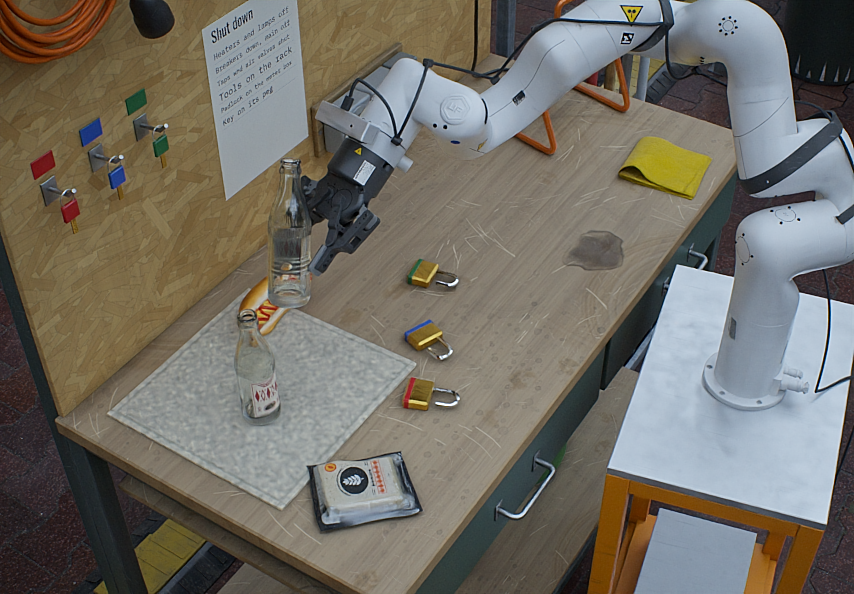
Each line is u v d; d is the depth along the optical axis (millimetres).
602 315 1816
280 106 1839
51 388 1621
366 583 1449
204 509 1548
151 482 1592
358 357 1743
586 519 2393
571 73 1470
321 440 1621
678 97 3922
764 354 1631
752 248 1520
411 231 1972
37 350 1576
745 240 1530
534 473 1750
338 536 1504
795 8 3891
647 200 2036
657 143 2127
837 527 2583
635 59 4016
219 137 1734
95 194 1546
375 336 1782
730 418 1677
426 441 1625
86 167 1512
